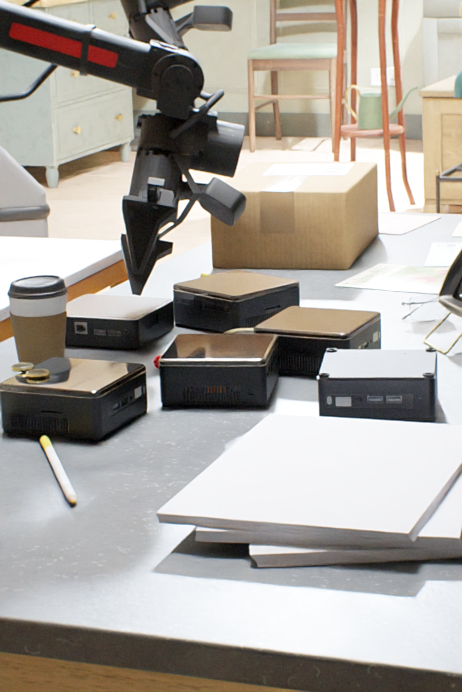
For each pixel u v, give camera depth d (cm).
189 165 220.9
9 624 144.4
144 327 224.3
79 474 178.1
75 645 142.7
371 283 253.4
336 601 145.5
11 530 163.6
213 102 220.1
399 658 134.8
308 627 140.8
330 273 261.3
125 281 272.3
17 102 818.4
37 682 156.9
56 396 188.5
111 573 152.8
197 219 740.3
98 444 187.2
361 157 881.0
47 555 157.3
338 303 243.5
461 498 161.6
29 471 179.5
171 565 154.2
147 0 253.4
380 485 163.0
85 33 216.2
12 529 163.8
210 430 190.6
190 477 176.2
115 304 229.8
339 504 158.5
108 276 265.5
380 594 146.6
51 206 779.7
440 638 138.0
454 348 219.3
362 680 134.7
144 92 218.1
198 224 730.0
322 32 937.2
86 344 225.2
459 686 132.1
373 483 163.5
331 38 936.3
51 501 170.8
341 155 889.0
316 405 198.1
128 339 223.0
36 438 189.9
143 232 213.7
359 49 932.5
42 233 414.7
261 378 197.2
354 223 267.0
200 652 139.0
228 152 219.8
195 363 197.7
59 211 767.7
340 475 166.0
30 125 818.8
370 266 265.0
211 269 266.5
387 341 223.5
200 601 146.4
